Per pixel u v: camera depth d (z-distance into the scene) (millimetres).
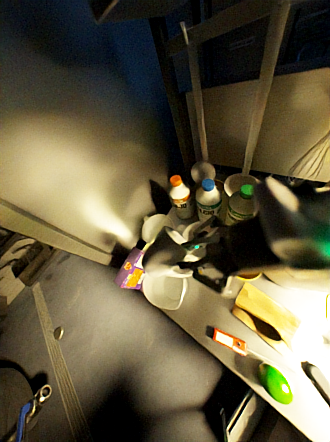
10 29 164
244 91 322
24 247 1456
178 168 728
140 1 155
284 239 78
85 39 238
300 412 197
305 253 86
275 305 299
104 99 313
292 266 102
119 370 879
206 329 325
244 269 146
